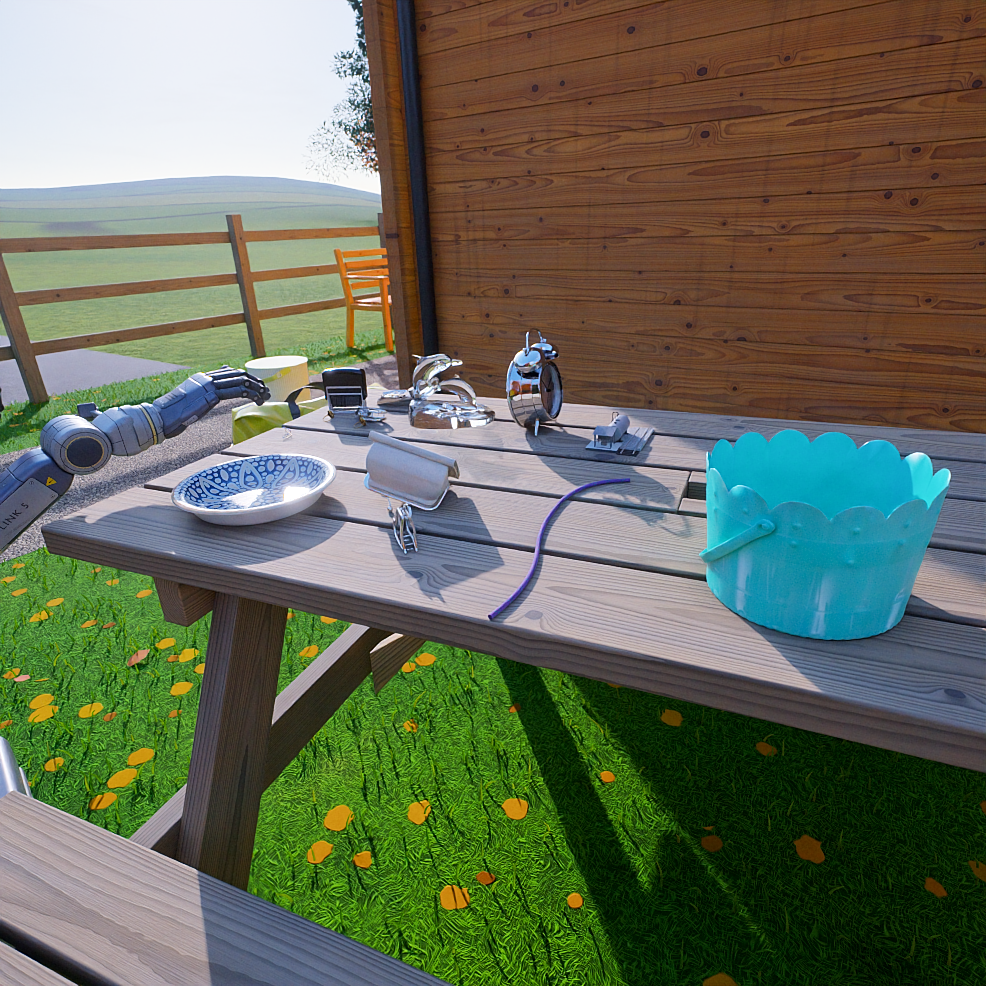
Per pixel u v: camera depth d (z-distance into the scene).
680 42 1.960
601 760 1.356
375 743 1.422
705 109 1.982
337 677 1.063
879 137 1.769
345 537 0.724
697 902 1.073
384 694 1.568
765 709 0.488
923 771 1.308
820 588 0.501
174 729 1.484
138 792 1.322
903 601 0.525
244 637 0.792
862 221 1.854
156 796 1.311
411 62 2.428
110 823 1.256
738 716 1.462
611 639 0.533
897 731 0.454
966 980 0.959
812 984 0.958
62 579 2.148
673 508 0.769
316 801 1.285
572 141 2.247
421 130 2.528
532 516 0.761
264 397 0.993
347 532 0.735
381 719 1.490
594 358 2.485
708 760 1.348
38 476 0.798
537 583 0.619
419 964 0.999
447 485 0.795
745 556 0.530
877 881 1.099
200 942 0.612
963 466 0.860
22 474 0.790
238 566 0.670
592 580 0.621
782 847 1.161
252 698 0.820
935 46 1.646
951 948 0.999
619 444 0.977
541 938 1.028
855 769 1.316
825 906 1.062
